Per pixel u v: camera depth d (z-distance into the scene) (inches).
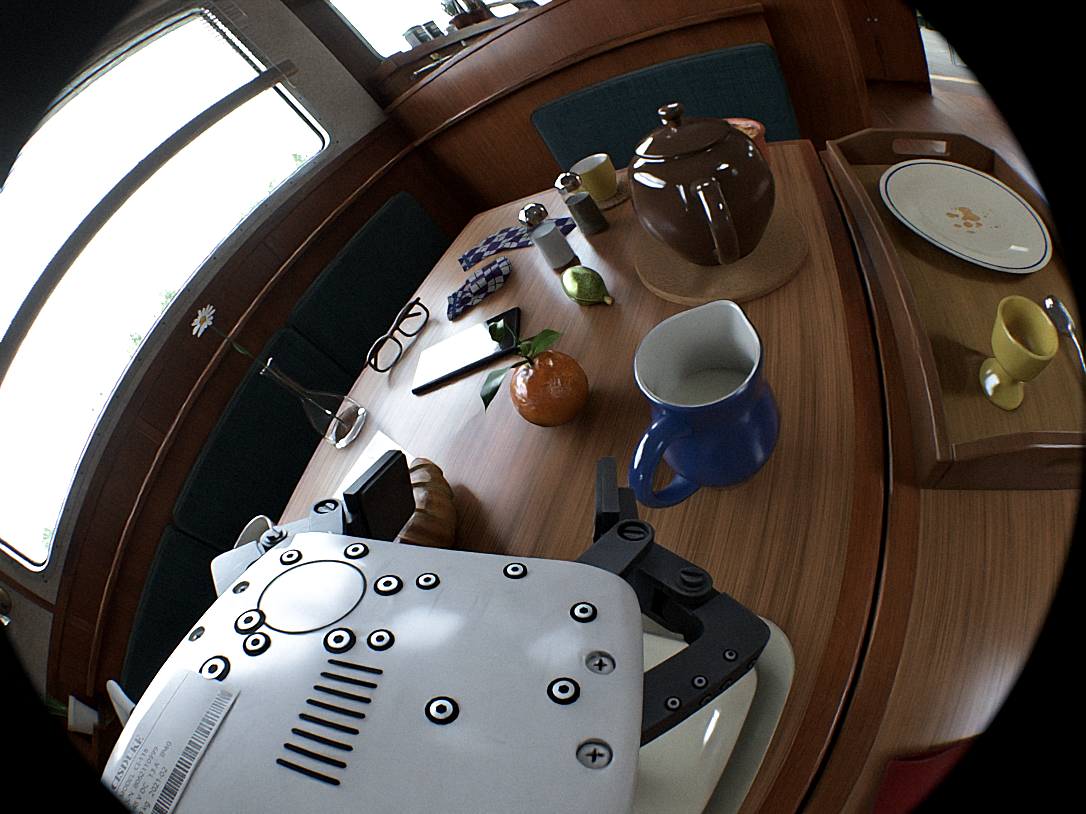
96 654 16.84
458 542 12.19
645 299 13.91
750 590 7.08
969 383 5.43
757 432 6.62
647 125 31.57
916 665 3.85
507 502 12.10
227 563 3.94
